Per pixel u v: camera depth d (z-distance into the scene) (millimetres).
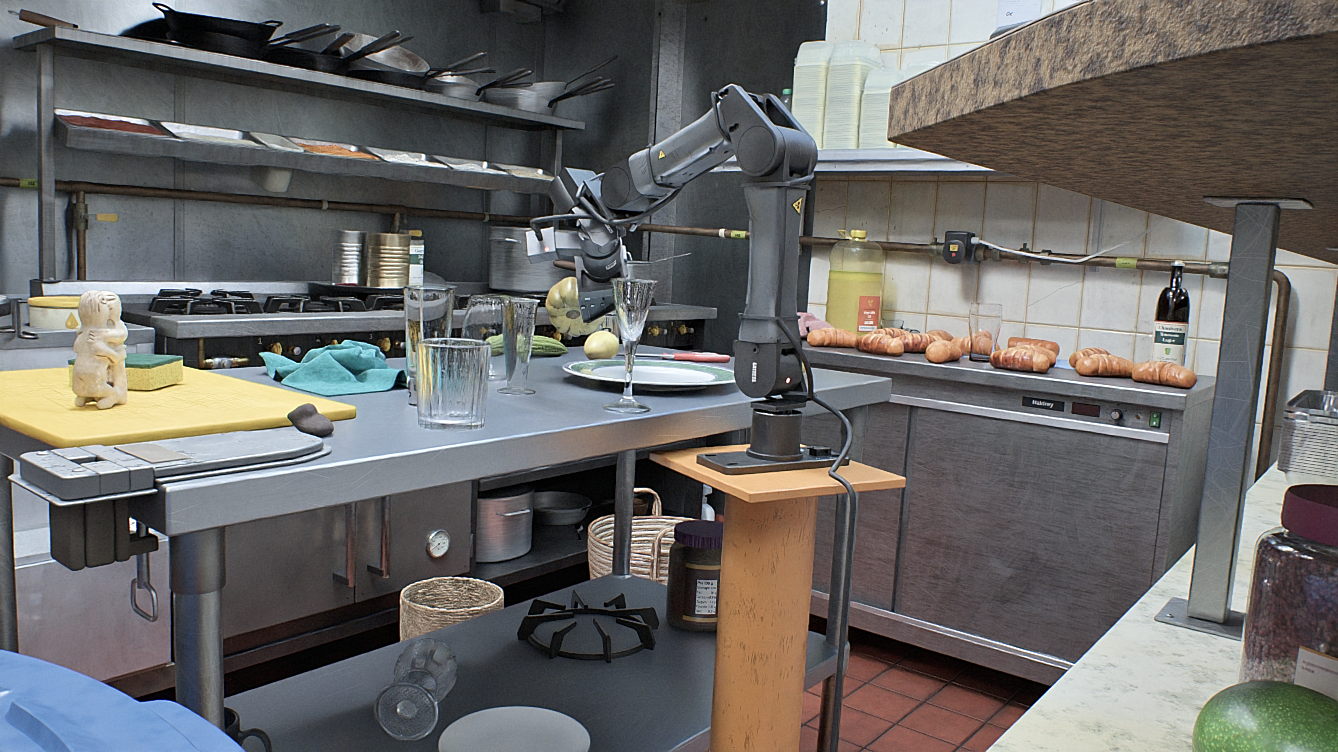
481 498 2783
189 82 2805
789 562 1183
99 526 754
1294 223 880
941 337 2907
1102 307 2731
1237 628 670
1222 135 373
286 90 2996
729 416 1328
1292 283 2439
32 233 2533
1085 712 538
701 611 1768
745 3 3396
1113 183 603
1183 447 2181
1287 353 2455
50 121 2354
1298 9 218
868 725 2350
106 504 757
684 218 3619
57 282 2403
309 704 1420
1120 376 2374
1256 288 650
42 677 517
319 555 2253
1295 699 405
